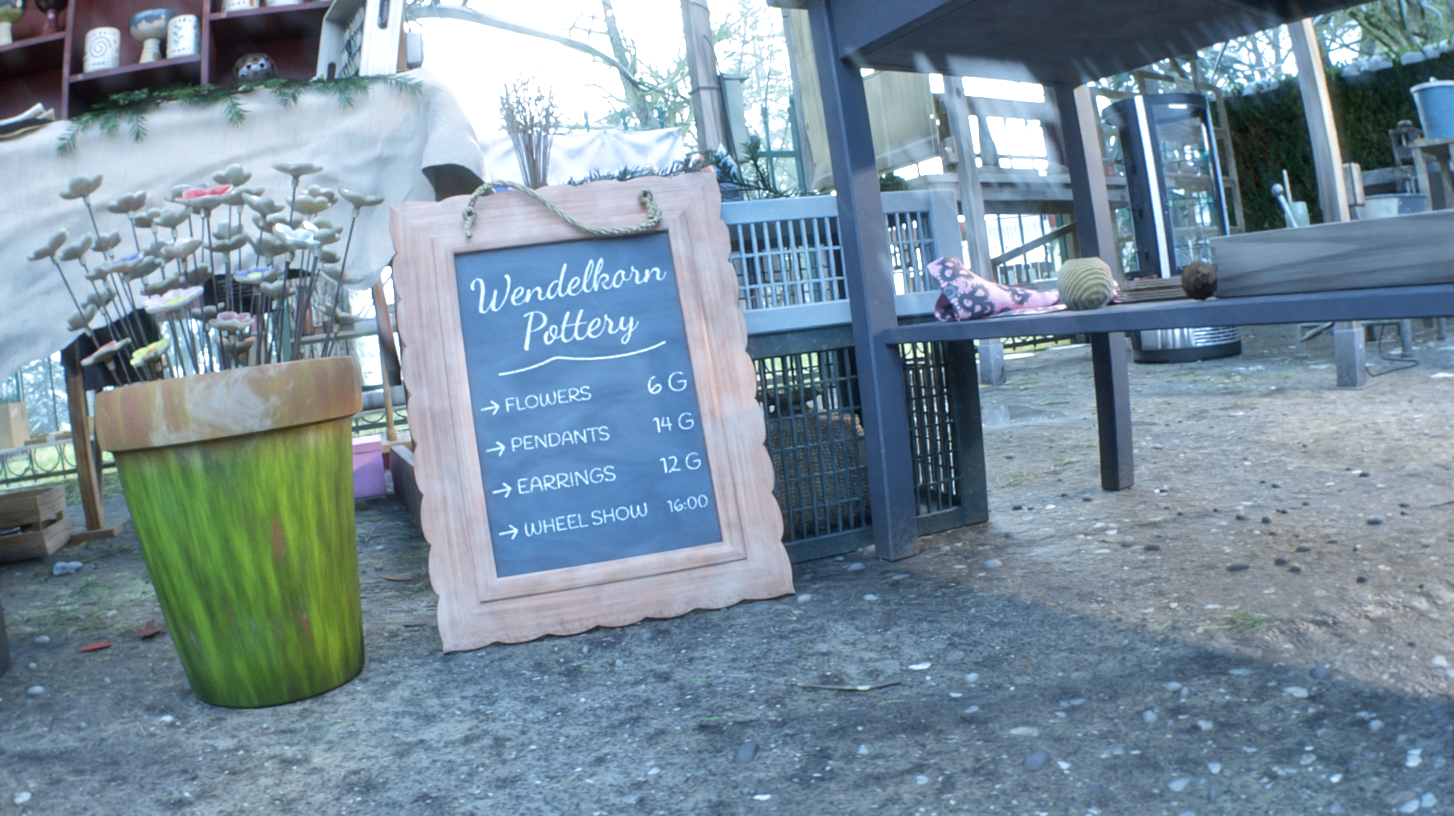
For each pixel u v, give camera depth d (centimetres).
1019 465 162.7
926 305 119.7
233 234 102.5
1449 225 52.0
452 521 96.4
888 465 110.5
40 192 116.0
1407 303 48.5
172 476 73.5
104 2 183.5
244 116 129.5
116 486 325.7
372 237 142.0
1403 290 50.0
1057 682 67.0
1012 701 65.3
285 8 186.6
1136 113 309.9
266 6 188.0
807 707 71.1
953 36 99.6
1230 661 62.4
